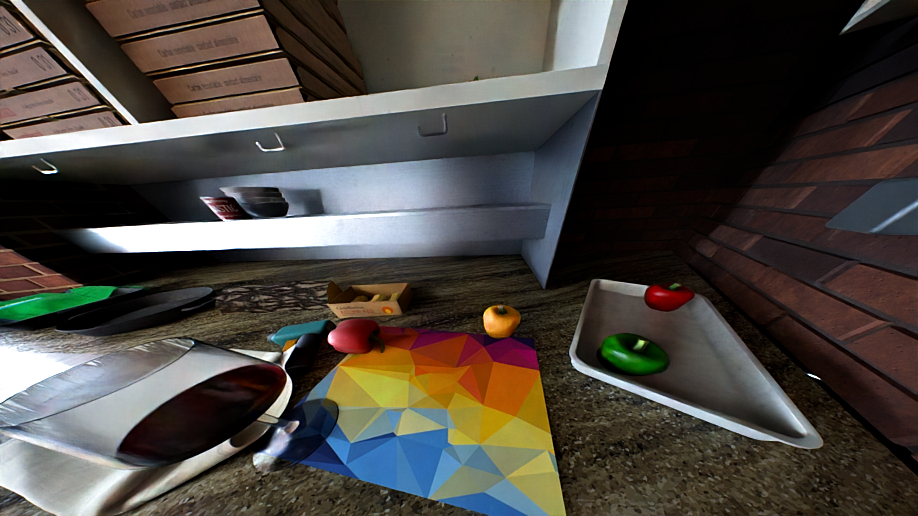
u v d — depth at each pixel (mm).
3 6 267
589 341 328
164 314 454
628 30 435
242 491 176
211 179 718
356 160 574
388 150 488
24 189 621
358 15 434
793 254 332
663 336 329
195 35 277
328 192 718
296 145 410
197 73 311
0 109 354
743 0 398
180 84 320
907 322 198
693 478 168
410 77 495
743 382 235
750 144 552
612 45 232
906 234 211
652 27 430
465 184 663
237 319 462
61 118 358
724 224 552
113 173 561
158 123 321
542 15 416
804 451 181
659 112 522
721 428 201
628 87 495
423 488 169
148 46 289
